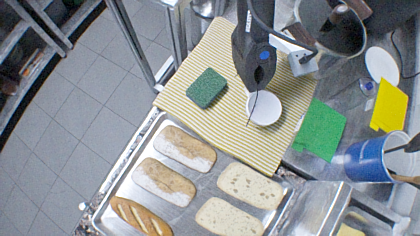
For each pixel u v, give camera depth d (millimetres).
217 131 558
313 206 436
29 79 1360
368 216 362
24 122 1443
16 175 1327
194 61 610
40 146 1397
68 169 1360
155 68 1572
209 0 1194
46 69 1568
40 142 1405
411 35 643
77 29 1673
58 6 1403
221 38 633
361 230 440
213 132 557
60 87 1525
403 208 400
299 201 514
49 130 1431
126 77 1550
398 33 676
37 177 1333
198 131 556
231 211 503
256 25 345
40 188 1313
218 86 557
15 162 1354
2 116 1278
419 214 336
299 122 541
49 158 1376
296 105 580
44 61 1400
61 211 1277
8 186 1299
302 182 544
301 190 540
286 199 519
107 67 1571
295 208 510
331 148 485
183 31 646
